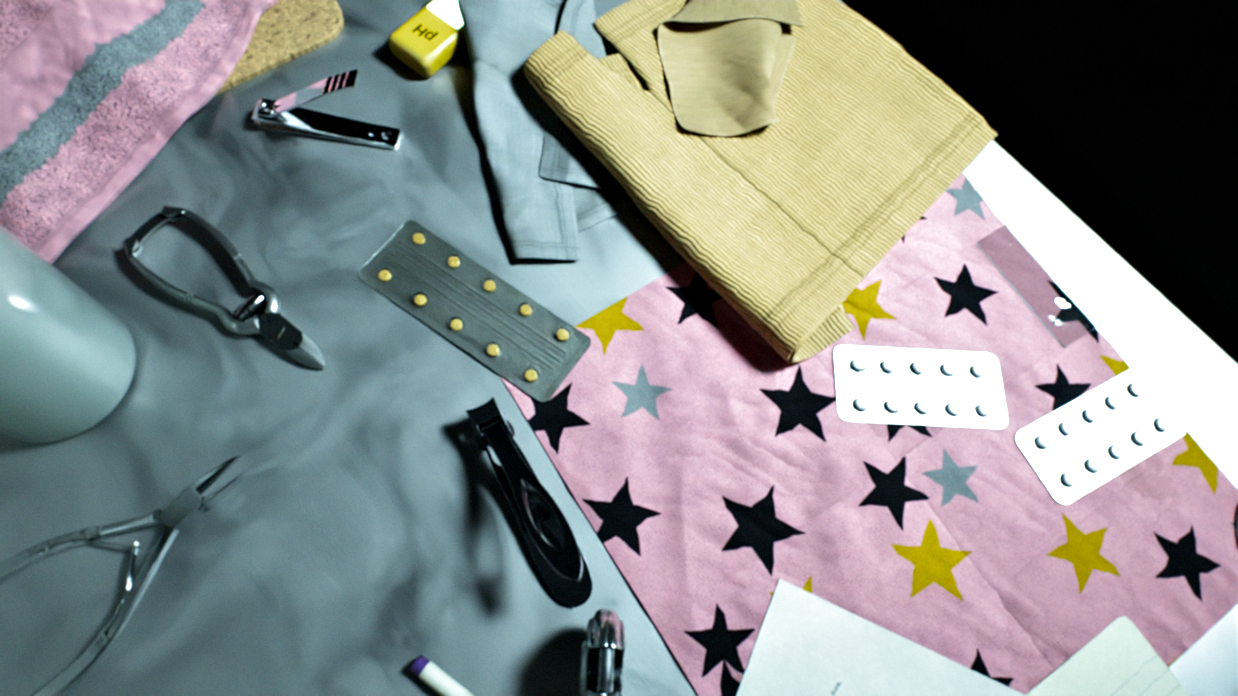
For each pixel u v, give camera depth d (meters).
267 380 0.393
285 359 0.397
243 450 0.380
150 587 0.355
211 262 0.413
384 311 0.411
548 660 0.358
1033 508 0.402
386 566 0.366
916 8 1.730
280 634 0.352
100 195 0.416
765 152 0.462
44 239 0.400
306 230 0.424
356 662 0.351
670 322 0.422
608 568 0.374
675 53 0.480
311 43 0.463
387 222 0.430
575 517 0.382
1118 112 1.673
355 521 0.372
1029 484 0.406
